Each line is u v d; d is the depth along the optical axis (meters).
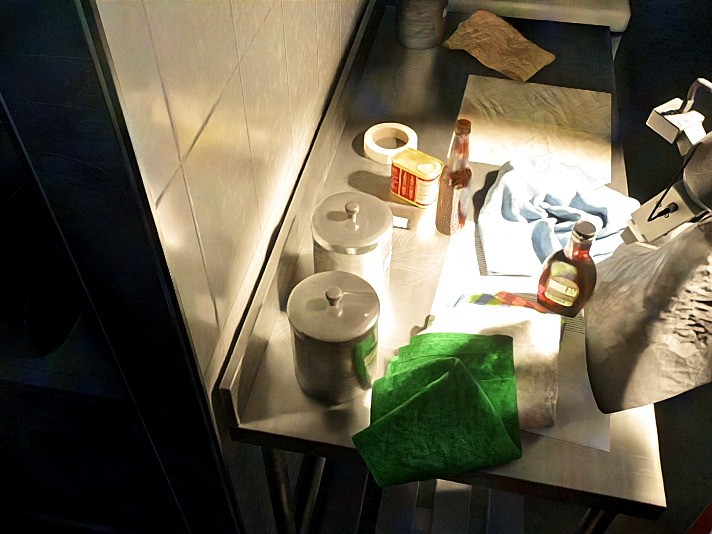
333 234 1.046
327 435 0.990
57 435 1.155
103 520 1.776
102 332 0.840
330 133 1.359
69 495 1.351
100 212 0.676
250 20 0.871
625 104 3.091
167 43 0.646
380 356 1.086
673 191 0.795
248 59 0.884
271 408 1.020
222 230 0.880
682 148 0.800
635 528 1.773
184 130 0.714
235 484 1.137
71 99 0.578
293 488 1.708
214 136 0.803
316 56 1.263
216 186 0.834
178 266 0.751
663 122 0.796
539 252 1.241
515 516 1.688
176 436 1.007
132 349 0.853
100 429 1.107
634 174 2.753
